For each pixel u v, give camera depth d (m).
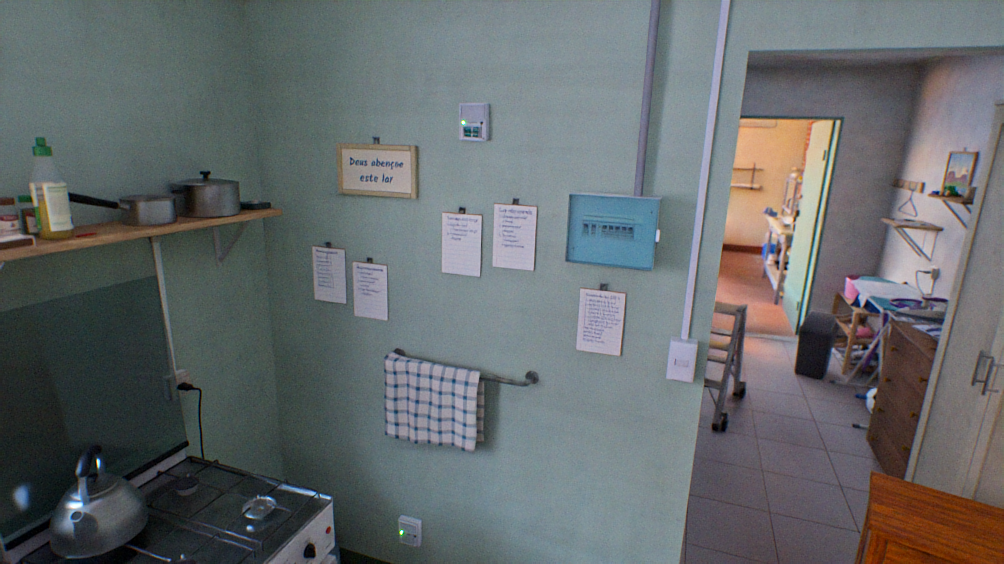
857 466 3.288
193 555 1.366
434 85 1.724
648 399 1.728
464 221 1.791
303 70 1.867
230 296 1.969
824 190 5.065
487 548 2.077
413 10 1.691
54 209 1.239
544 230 1.714
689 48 1.464
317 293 2.057
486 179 1.739
